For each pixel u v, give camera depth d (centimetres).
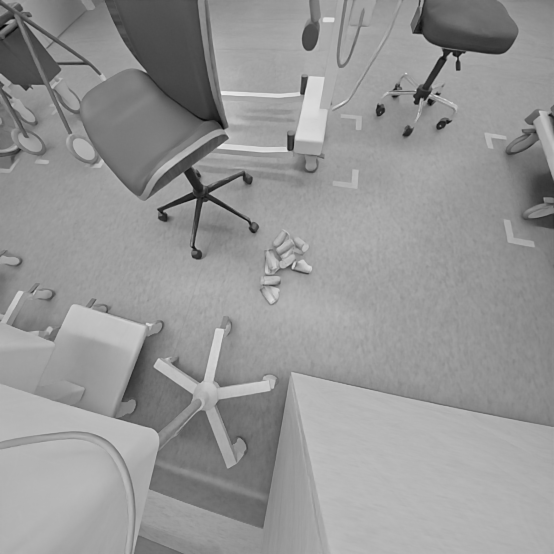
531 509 19.4
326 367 74.2
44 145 123.3
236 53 143.3
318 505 17.1
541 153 97.2
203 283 88.0
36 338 42.4
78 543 9.6
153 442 16.7
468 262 82.2
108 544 11.9
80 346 68.2
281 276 86.4
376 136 107.3
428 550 13.9
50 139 129.0
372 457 25.5
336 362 74.5
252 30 153.1
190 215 99.6
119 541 13.0
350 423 34.8
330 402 43.6
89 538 10.3
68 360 67.0
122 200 106.2
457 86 116.8
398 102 114.9
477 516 17.8
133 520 11.1
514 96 111.7
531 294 76.2
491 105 110.1
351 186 98.0
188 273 90.0
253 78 131.5
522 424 52.3
